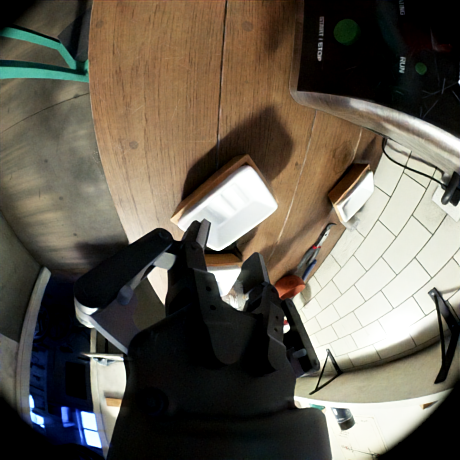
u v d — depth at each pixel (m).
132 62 0.108
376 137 0.254
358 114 0.095
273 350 0.053
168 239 0.083
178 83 0.139
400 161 0.241
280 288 0.482
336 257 0.496
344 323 0.429
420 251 0.204
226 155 0.209
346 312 0.429
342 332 0.429
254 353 0.055
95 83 0.107
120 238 1.314
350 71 0.074
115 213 1.155
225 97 0.162
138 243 0.068
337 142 0.239
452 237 0.121
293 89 0.148
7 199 0.649
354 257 0.419
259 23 0.105
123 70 0.110
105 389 0.546
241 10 0.091
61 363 1.272
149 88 0.133
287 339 0.085
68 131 0.679
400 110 0.052
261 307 0.089
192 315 0.058
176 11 0.081
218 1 0.080
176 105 0.154
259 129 0.197
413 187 0.219
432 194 0.170
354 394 0.179
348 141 0.244
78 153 0.791
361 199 0.306
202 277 0.070
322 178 0.284
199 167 0.210
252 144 0.208
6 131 0.404
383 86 0.055
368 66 0.058
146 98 0.139
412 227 0.229
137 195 0.207
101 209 1.092
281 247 0.389
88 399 0.971
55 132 0.637
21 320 0.606
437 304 0.122
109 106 0.129
